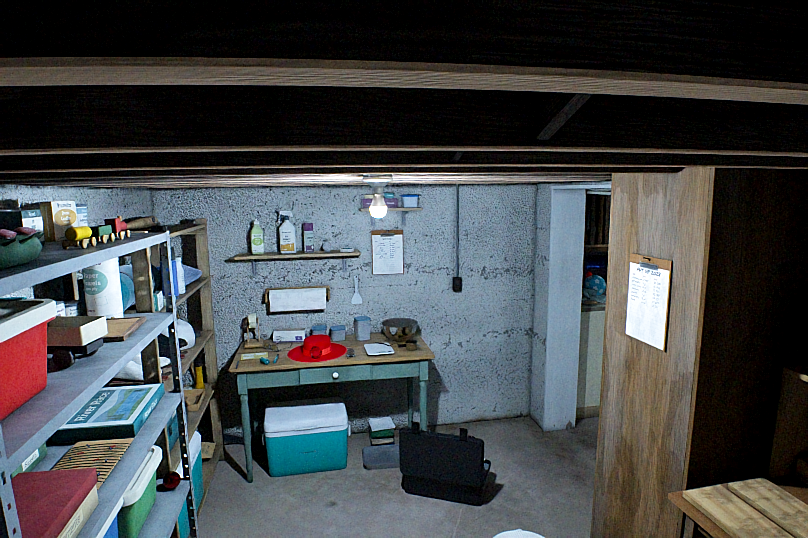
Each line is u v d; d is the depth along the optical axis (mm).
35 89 532
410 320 3543
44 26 187
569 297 3582
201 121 569
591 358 3842
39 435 978
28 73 200
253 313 3468
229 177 1746
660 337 1714
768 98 281
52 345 1328
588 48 228
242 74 218
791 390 1523
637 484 1875
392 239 3548
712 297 1518
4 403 1014
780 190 1506
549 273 3535
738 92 265
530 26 222
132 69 202
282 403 3383
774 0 242
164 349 2476
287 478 3144
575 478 3093
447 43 216
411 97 609
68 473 1241
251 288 3438
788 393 1522
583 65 229
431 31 214
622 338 1950
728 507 1401
